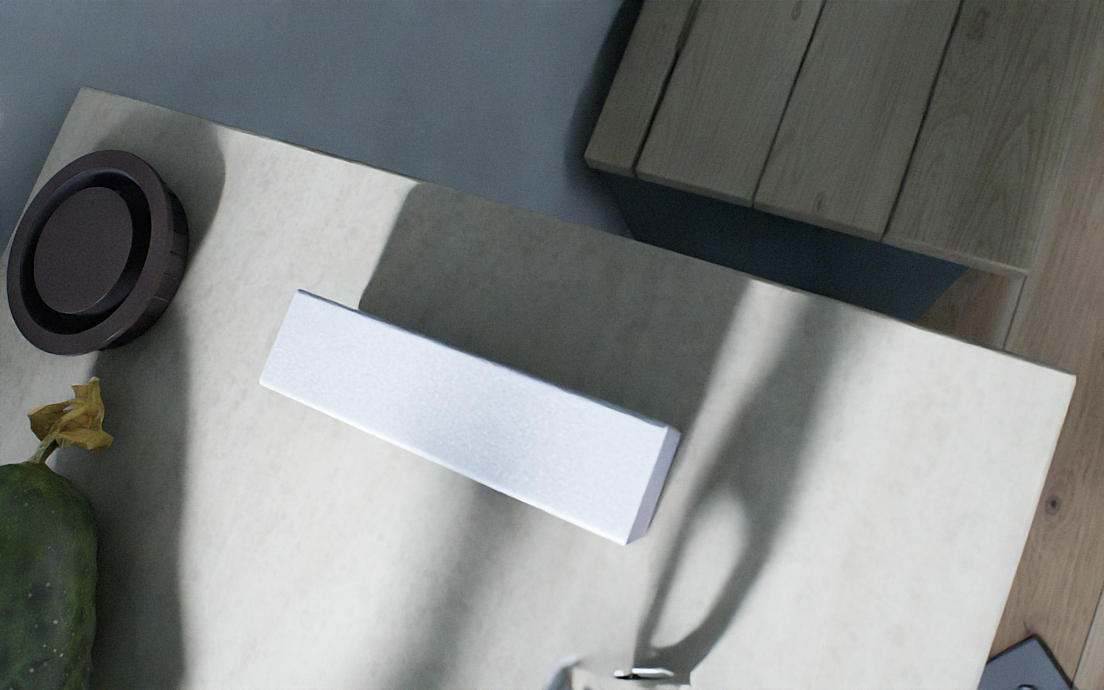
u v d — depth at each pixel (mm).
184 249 204
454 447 142
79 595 173
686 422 155
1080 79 534
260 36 323
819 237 638
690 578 148
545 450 137
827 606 139
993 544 133
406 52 422
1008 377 138
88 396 193
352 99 394
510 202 618
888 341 146
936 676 131
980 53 561
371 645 166
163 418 197
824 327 150
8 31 229
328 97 376
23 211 232
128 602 188
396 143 443
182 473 191
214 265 202
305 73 356
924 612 134
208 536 185
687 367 157
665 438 132
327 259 191
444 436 143
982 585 132
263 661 173
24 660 159
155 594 186
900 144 566
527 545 159
